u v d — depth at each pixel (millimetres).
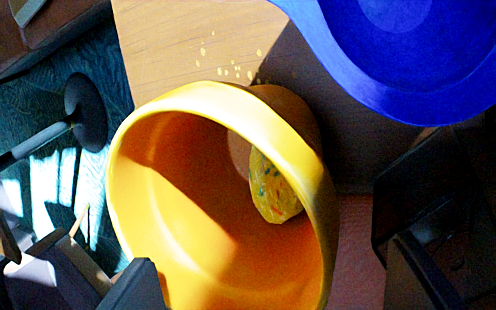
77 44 1335
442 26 153
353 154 232
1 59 945
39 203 2327
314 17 103
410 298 70
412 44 170
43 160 1964
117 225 180
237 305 200
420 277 66
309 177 121
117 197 175
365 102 98
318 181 126
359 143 226
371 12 182
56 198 2089
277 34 219
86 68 1370
